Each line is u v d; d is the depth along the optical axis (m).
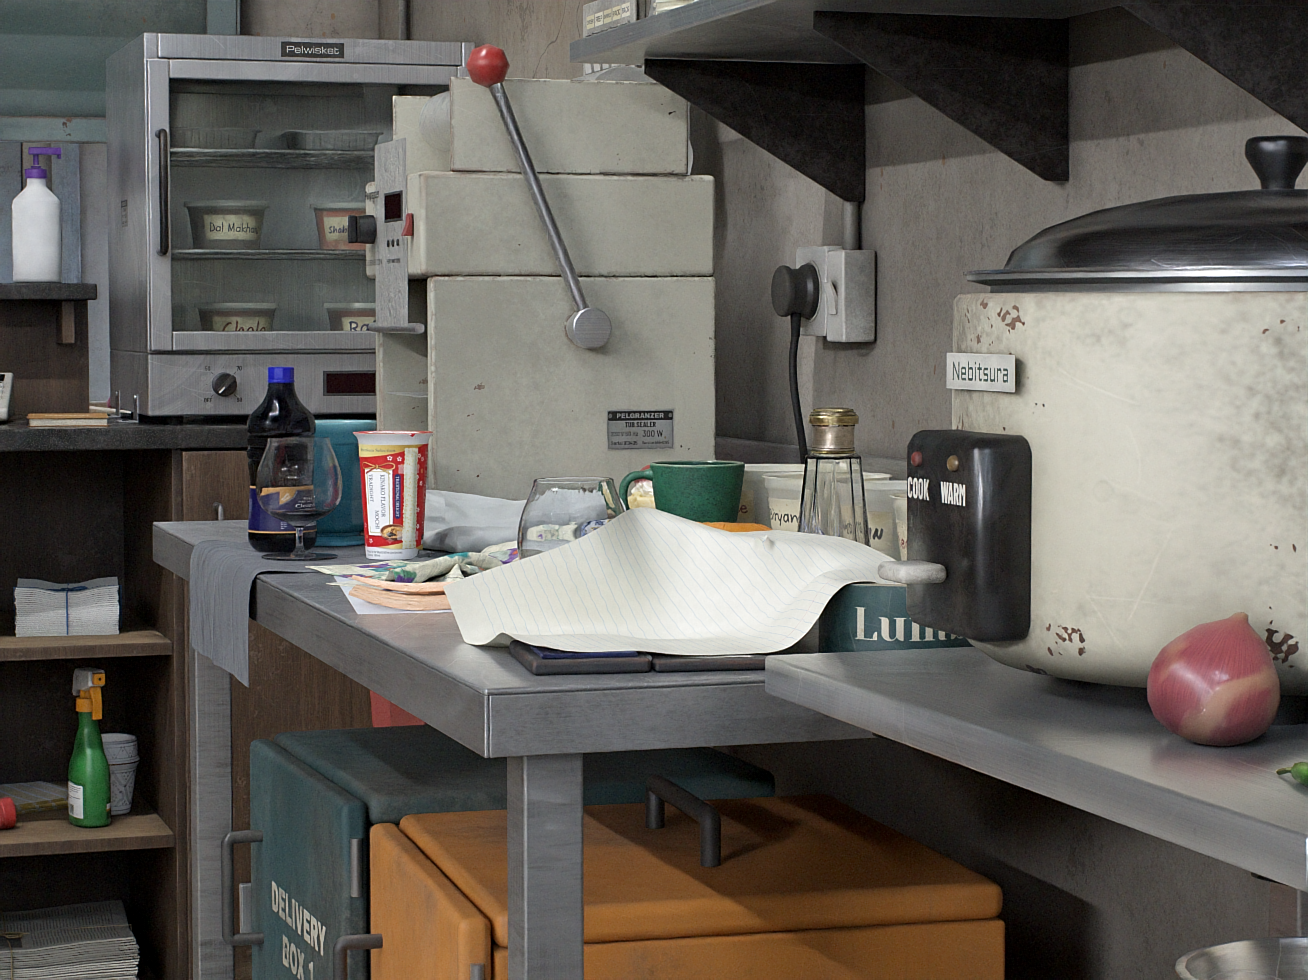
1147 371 1.297
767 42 2.435
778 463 2.850
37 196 4.183
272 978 2.670
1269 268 1.276
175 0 4.455
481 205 2.680
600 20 3.394
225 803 2.848
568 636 1.739
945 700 1.401
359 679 1.919
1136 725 1.315
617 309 2.729
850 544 1.838
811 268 2.678
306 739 2.719
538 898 1.645
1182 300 1.286
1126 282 1.319
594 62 2.628
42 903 4.336
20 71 4.387
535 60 3.732
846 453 2.245
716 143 3.051
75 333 4.286
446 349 2.678
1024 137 2.230
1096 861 2.226
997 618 1.345
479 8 4.006
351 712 3.915
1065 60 2.237
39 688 4.315
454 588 1.820
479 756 2.613
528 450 2.710
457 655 1.751
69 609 3.943
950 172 2.465
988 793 2.417
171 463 3.840
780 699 1.651
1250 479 1.280
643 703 1.625
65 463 4.306
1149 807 1.154
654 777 2.237
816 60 2.609
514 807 1.656
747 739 1.646
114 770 4.019
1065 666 1.346
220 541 2.588
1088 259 1.347
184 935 3.882
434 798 2.419
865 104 2.647
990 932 2.032
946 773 2.501
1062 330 1.326
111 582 4.052
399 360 2.900
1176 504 1.293
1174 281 1.304
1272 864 1.062
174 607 3.849
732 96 2.602
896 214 2.582
